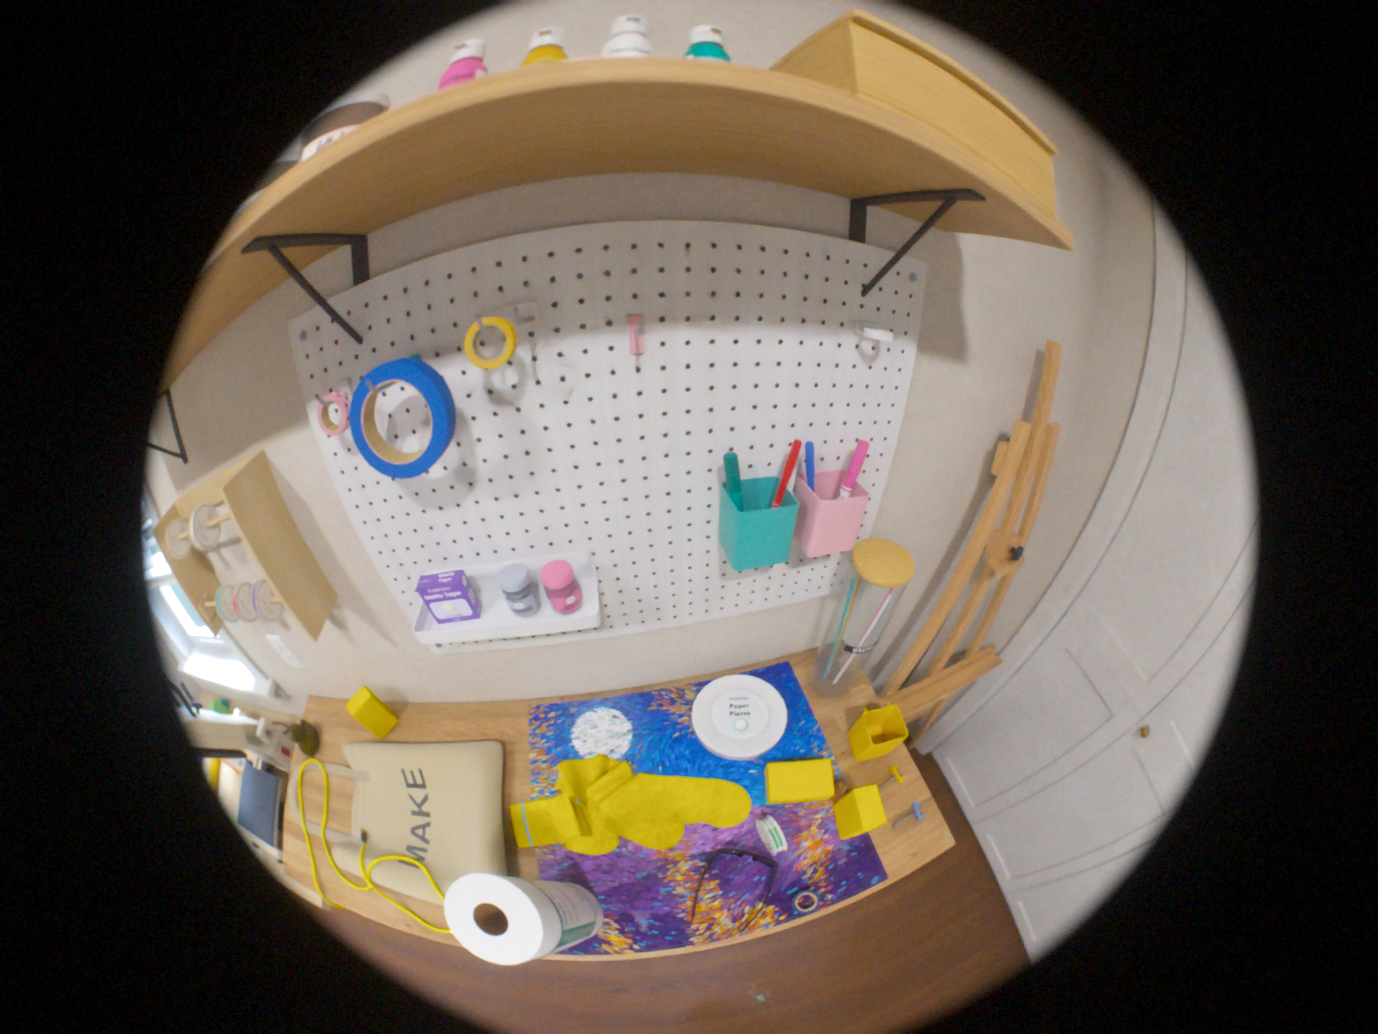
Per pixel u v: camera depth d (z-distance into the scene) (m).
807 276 0.339
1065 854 0.435
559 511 0.433
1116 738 0.444
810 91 0.103
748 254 0.313
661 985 0.545
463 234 0.245
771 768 0.545
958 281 0.381
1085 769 0.518
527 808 0.487
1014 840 0.695
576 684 0.684
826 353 0.395
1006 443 0.535
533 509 0.422
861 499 0.443
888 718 0.603
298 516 0.335
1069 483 0.669
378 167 0.091
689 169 0.251
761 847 0.456
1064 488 0.688
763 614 0.681
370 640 0.497
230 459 0.235
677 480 0.449
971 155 0.125
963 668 0.900
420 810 0.423
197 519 0.178
